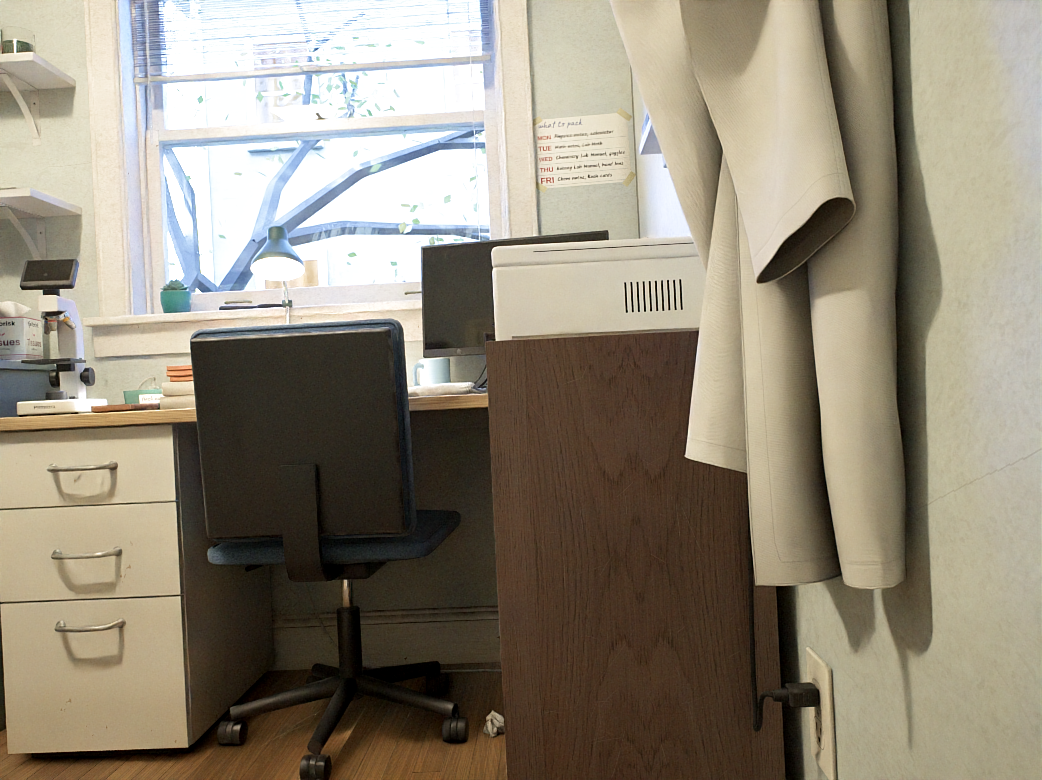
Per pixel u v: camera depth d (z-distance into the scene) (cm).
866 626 73.3
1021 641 48.6
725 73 72.2
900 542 60.8
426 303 224.6
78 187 240.2
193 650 182.7
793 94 60.6
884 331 59.6
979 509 52.6
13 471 179.4
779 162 62.9
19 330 225.2
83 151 240.1
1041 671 46.7
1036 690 47.3
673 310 125.8
